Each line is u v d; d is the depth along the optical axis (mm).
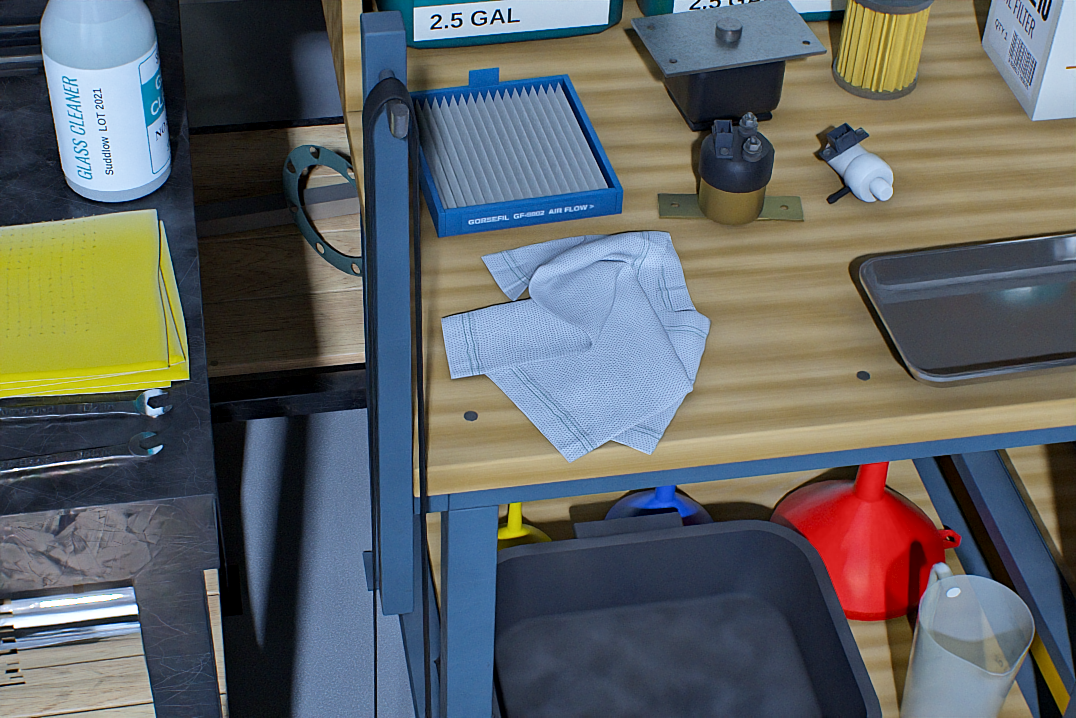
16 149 1534
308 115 3159
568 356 1397
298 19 3387
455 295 1461
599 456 1340
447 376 1390
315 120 2837
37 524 1244
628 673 1906
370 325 1169
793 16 1646
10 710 1969
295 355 2406
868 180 1553
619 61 1723
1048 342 1430
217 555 1298
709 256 1510
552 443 1338
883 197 1550
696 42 1608
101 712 1971
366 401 2409
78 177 1471
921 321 1443
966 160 1624
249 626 2320
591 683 1895
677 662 1920
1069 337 1435
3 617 2065
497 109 1641
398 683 2262
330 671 2272
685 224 1541
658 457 1353
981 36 1779
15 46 1593
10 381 1307
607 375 1387
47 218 1466
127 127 1437
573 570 1926
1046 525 1914
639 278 1482
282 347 2417
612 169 1553
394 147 1119
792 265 1505
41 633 1941
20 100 1587
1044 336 1435
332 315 2468
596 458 1341
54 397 1314
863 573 1971
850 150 1577
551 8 1716
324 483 2510
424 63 1708
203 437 1289
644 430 1351
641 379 1385
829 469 2146
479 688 1551
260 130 2780
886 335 1444
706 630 1953
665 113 1662
